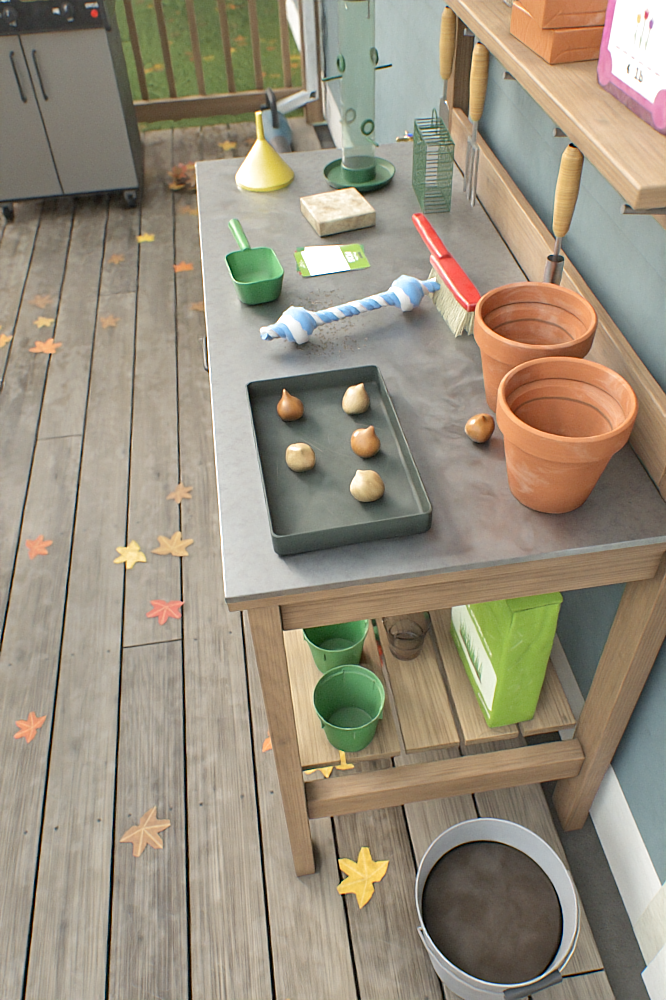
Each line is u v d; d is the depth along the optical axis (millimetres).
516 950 1271
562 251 1244
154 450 2392
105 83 3093
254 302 1324
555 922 1296
